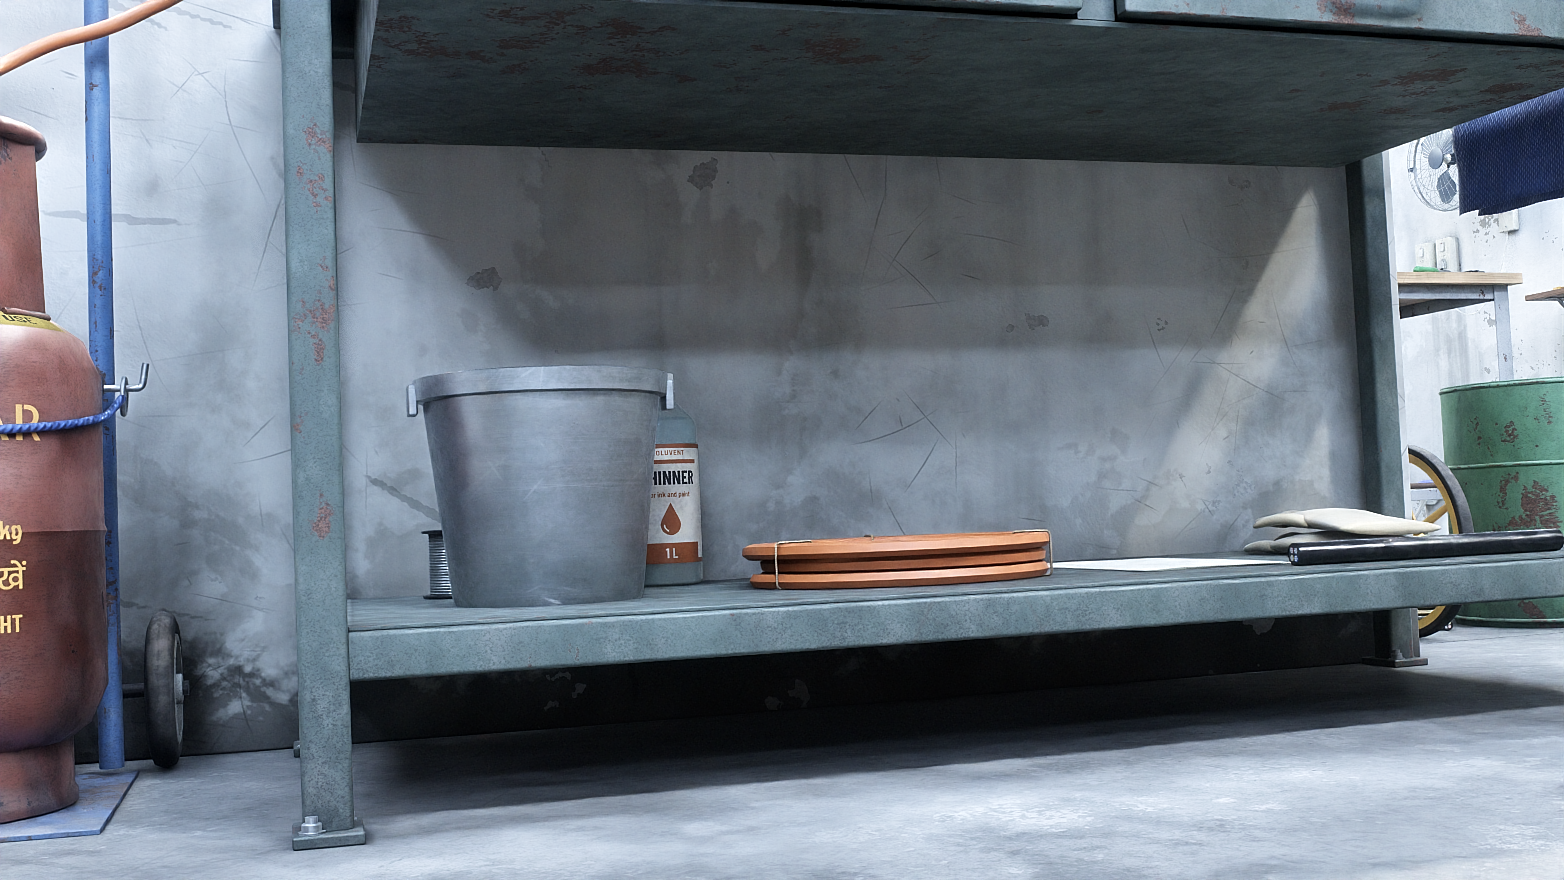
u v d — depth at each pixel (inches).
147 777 66.31
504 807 55.90
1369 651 90.47
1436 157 262.22
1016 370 85.19
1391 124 78.67
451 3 54.65
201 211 73.83
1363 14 63.19
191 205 73.71
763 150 78.79
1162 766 58.50
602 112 70.13
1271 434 89.46
